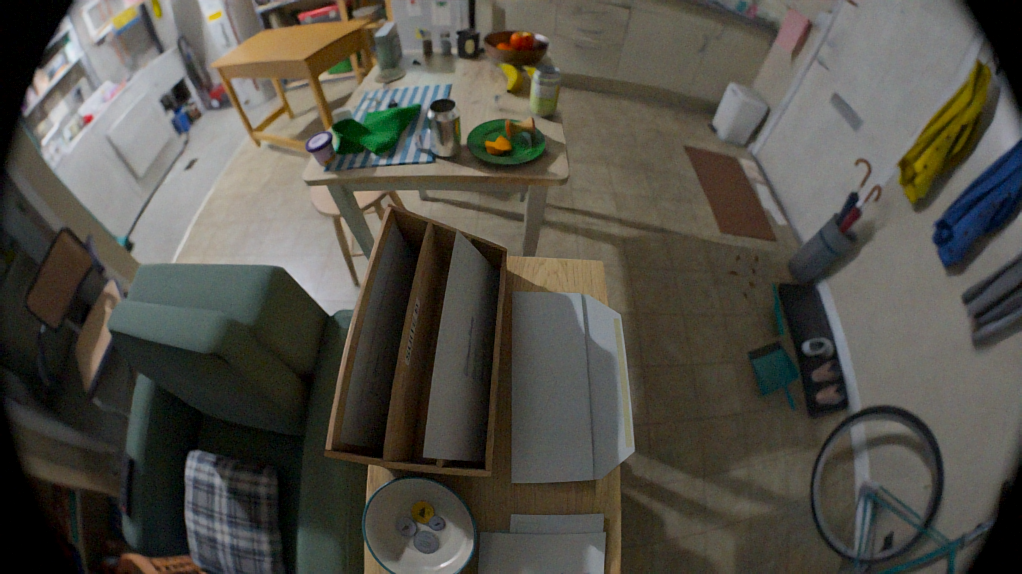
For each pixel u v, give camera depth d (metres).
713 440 1.092
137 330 0.336
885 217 0.959
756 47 1.598
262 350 0.446
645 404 1.160
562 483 0.337
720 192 1.759
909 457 0.661
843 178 1.217
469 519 0.291
